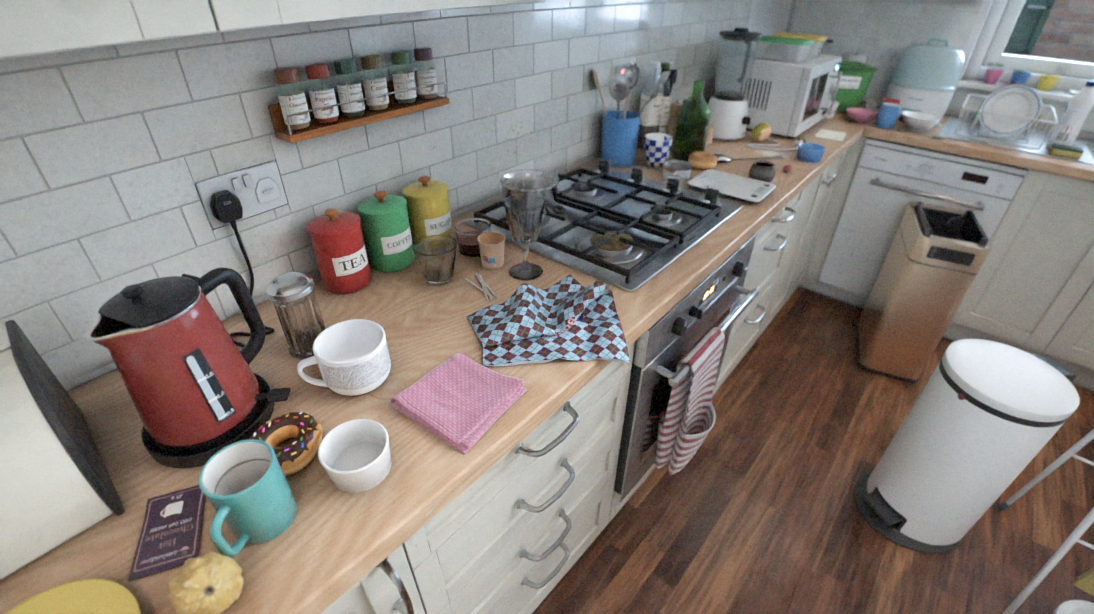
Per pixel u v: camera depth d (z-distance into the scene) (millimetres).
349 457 661
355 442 676
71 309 737
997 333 2103
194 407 621
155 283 617
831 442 1804
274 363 829
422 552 719
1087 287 1825
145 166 745
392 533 578
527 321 867
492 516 864
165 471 644
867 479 1645
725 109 1812
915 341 1961
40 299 702
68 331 744
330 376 728
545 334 868
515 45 1228
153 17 449
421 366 821
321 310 958
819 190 1992
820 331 2364
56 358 744
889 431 1839
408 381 791
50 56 614
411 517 596
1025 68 2138
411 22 993
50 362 740
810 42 1806
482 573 906
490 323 891
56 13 398
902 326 1957
